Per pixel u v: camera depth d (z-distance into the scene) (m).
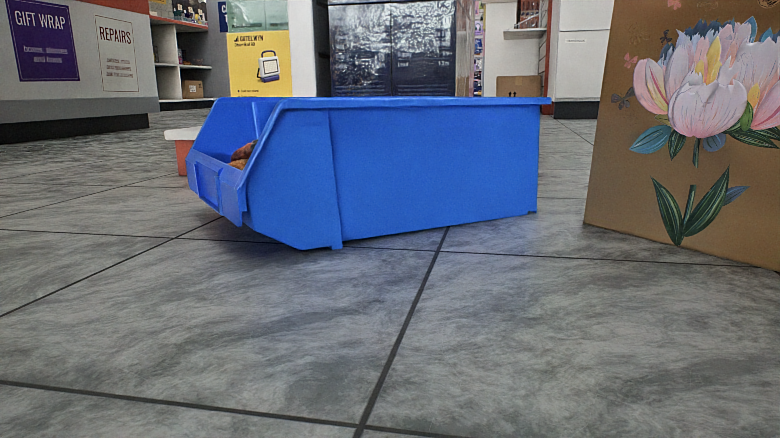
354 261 0.582
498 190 0.748
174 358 0.376
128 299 0.484
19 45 2.012
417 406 0.315
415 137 0.665
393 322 0.429
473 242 0.647
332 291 0.496
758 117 0.538
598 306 0.454
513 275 0.532
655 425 0.294
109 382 0.346
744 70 0.547
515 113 0.735
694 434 0.286
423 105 0.634
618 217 0.681
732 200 0.564
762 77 0.534
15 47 1.996
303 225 0.601
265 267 0.567
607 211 0.694
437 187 0.696
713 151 0.577
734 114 0.557
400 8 1.023
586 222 0.722
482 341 0.394
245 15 1.307
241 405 0.318
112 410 0.315
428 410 0.311
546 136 2.022
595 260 0.574
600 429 0.291
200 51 6.221
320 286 0.510
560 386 0.334
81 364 0.369
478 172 0.724
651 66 0.633
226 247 0.642
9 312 0.459
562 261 0.572
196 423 0.302
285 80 1.315
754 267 0.545
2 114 1.953
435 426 0.296
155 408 0.317
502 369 0.355
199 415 0.309
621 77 0.668
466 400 0.320
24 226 0.759
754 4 0.538
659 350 0.377
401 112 0.648
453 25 1.009
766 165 0.535
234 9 1.309
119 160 1.489
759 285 0.496
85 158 1.546
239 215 0.555
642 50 0.643
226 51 3.779
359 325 0.424
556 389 0.330
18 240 0.686
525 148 0.757
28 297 0.493
